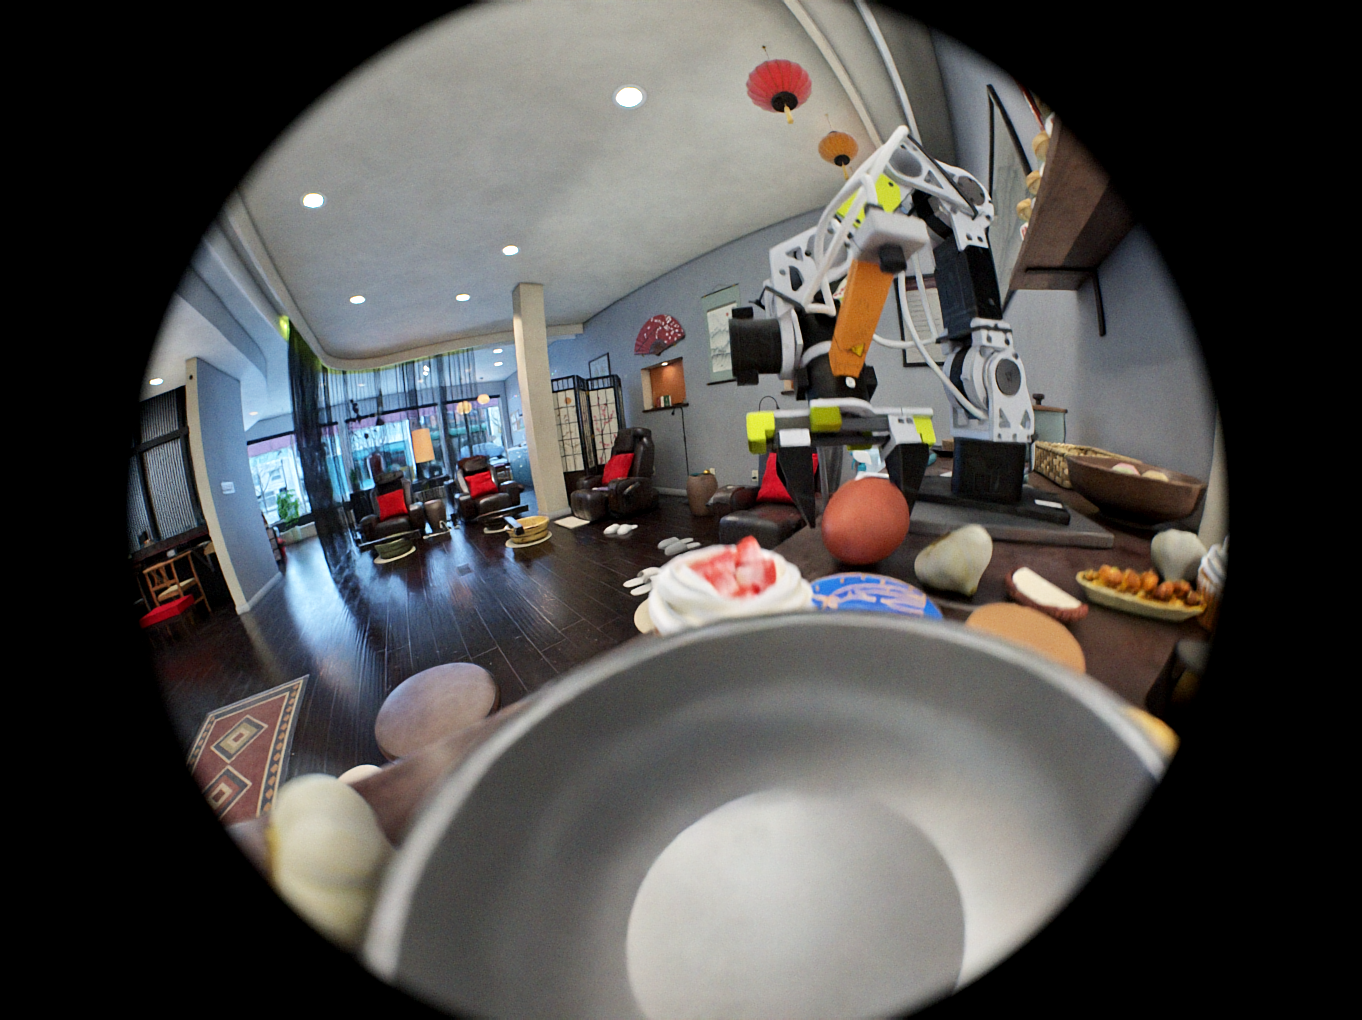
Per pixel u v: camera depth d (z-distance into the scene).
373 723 0.843
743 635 0.087
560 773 0.061
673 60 0.684
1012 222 0.575
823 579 0.184
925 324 1.854
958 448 0.264
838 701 0.084
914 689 0.072
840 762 0.074
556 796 0.058
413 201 1.234
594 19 0.400
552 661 1.314
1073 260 0.244
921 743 0.065
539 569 2.340
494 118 0.848
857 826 0.057
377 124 0.536
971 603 0.139
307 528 4.697
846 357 0.216
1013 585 0.123
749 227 2.450
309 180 0.580
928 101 0.652
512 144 1.088
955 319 0.234
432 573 2.388
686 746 0.081
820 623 0.084
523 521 3.237
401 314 2.764
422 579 2.269
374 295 2.132
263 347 1.775
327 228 1.012
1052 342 0.551
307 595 1.948
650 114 1.062
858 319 0.187
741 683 0.089
